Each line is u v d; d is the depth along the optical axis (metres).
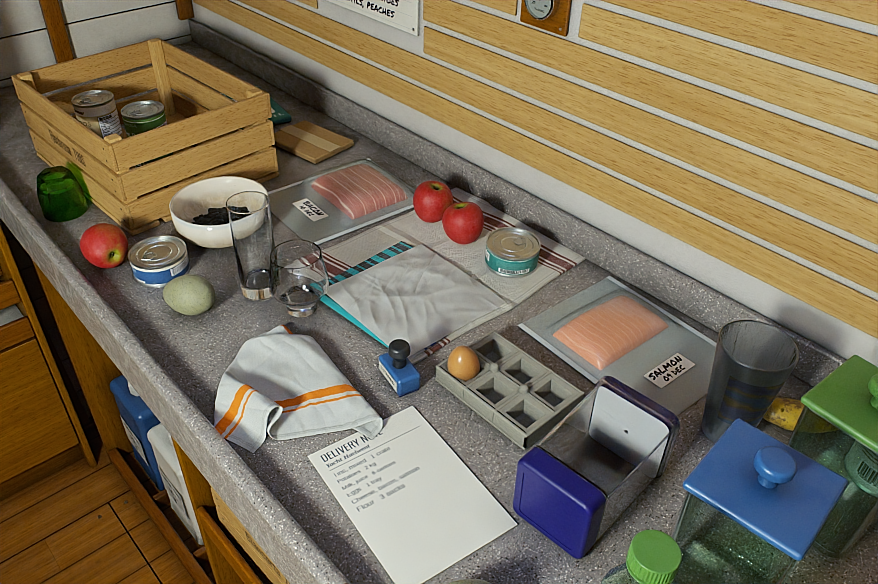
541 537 0.781
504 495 0.823
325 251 1.188
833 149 0.833
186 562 1.695
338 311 1.065
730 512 0.606
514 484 0.835
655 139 1.009
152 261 1.105
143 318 1.051
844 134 0.821
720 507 0.611
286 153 1.462
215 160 1.269
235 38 1.803
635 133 1.030
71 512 1.850
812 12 0.794
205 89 1.438
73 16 1.736
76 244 1.195
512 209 1.274
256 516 0.788
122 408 1.805
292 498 0.814
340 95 1.547
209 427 0.855
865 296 0.875
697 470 0.639
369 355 1.001
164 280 1.107
